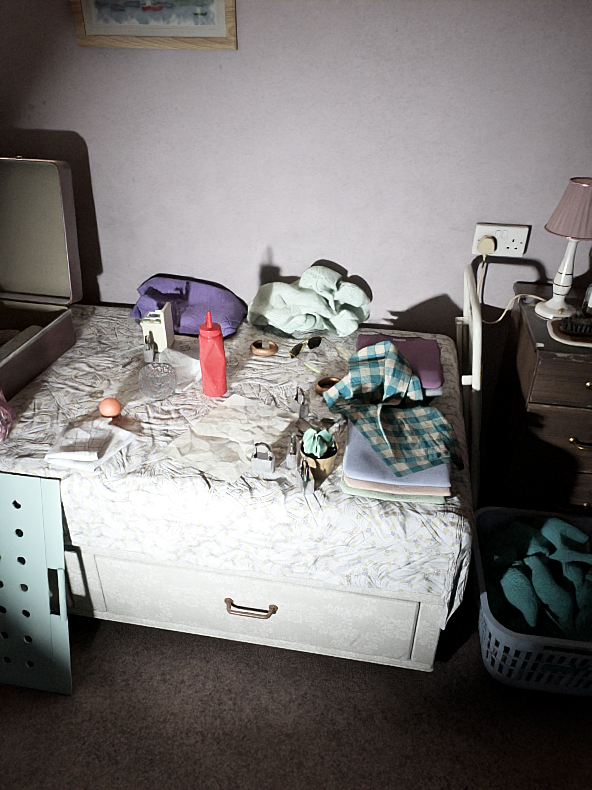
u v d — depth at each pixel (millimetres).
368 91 1629
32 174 1711
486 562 1571
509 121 1609
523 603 1414
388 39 1558
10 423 1360
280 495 1255
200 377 1641
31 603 1401
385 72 1599
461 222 1767
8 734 1379
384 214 1793
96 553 1450
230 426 1462
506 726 1407
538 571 1449
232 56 1641
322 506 1234
